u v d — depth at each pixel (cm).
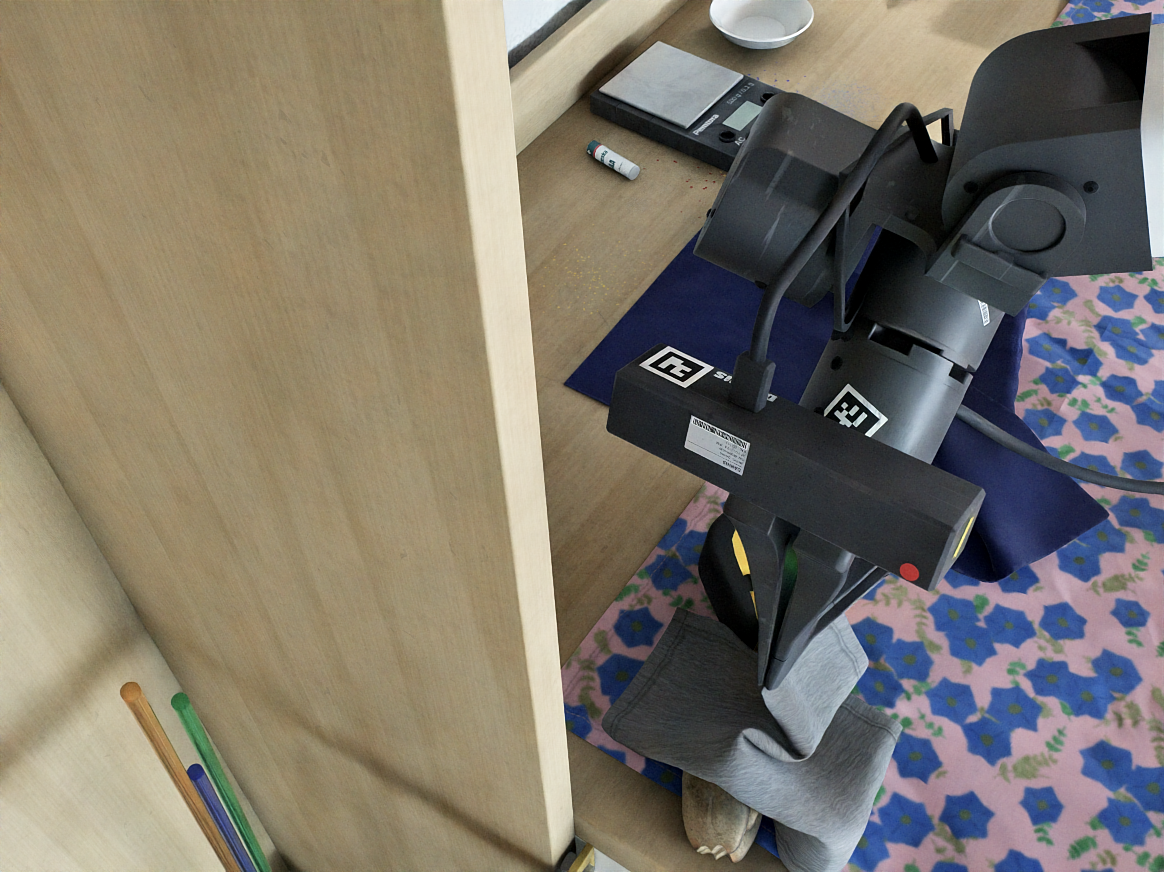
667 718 58.6
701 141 85.2
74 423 55.3
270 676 65.3
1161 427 70.1
